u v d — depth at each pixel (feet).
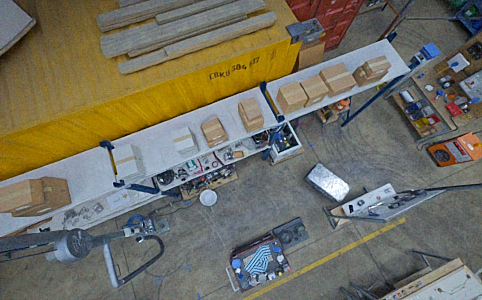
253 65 8.069
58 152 7.895
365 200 11.535
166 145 8.122
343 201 14.082
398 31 18.056
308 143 15.168
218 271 12.831
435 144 14.547
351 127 15.563
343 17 14.403
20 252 12.999
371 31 18.028
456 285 10.161
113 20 6.998
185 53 6.963
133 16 7.129
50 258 6.304
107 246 7.482
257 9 7.316
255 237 13.392
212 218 13.672
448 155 13.724
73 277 12.658
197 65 6.951
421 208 14.031
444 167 14.827
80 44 7.127
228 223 13.601
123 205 10.862
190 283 12.635
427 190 9.677
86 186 7.655
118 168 7.256
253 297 12.478
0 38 6.359
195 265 12.904
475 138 12.912
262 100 8.711
